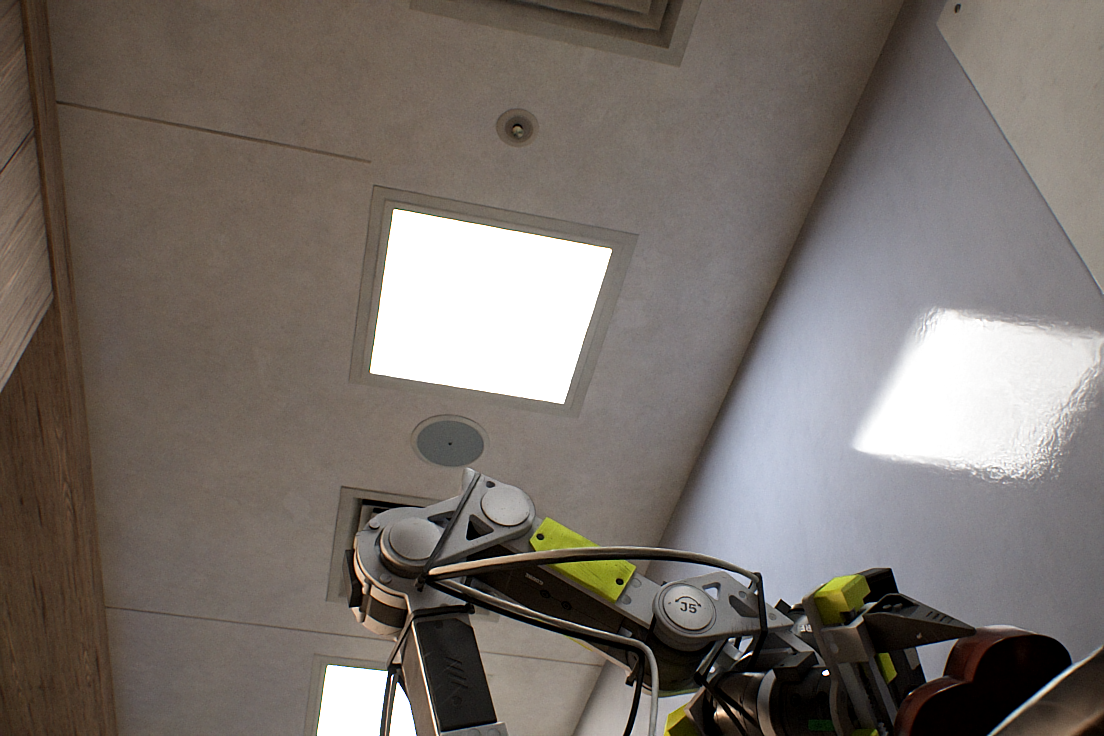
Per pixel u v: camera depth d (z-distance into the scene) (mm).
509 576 790
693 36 2317
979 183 1836
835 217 2447
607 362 2947
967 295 1815
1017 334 1649
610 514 3377
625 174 2546
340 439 3135
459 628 706
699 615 751
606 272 2730
